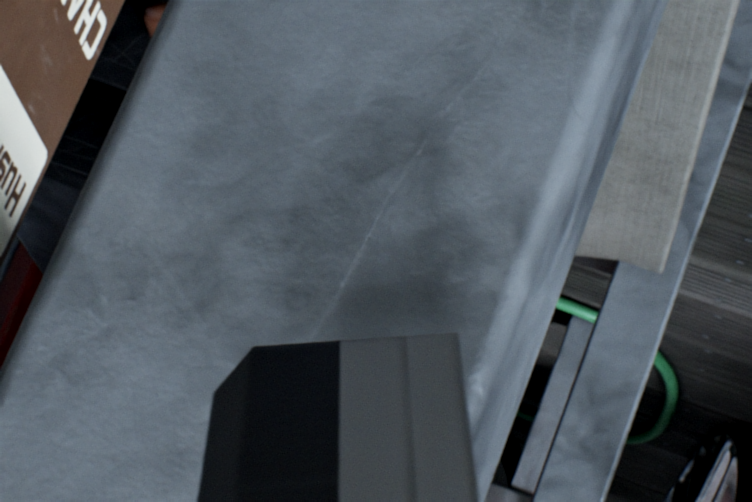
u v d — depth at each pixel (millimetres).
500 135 221
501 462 3275
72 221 222
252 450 83
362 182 220
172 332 216
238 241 219
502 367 214
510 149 220
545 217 218
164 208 221
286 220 219
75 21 1009
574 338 2622
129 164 223
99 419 213
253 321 216
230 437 86
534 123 221
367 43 226
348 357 91
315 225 219
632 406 1520
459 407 85
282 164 222
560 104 221
